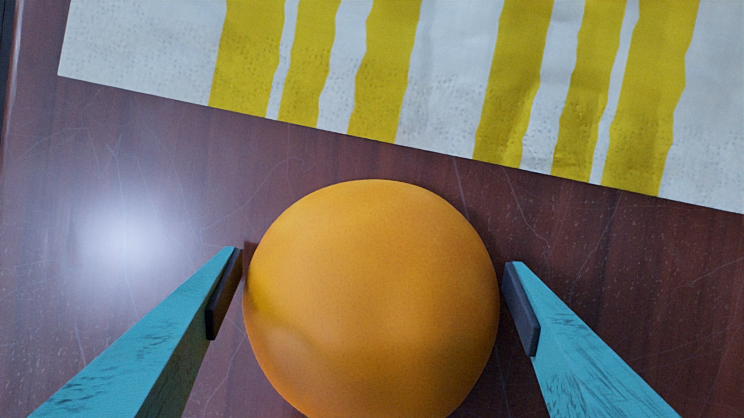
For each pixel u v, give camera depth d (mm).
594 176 171
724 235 173
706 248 173
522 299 148
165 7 170
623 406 106
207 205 173
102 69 170
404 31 170
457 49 170
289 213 159
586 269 174
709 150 171
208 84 170
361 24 170
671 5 170
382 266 143
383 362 142
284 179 173
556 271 174
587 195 173
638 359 174
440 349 143
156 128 172
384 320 142
